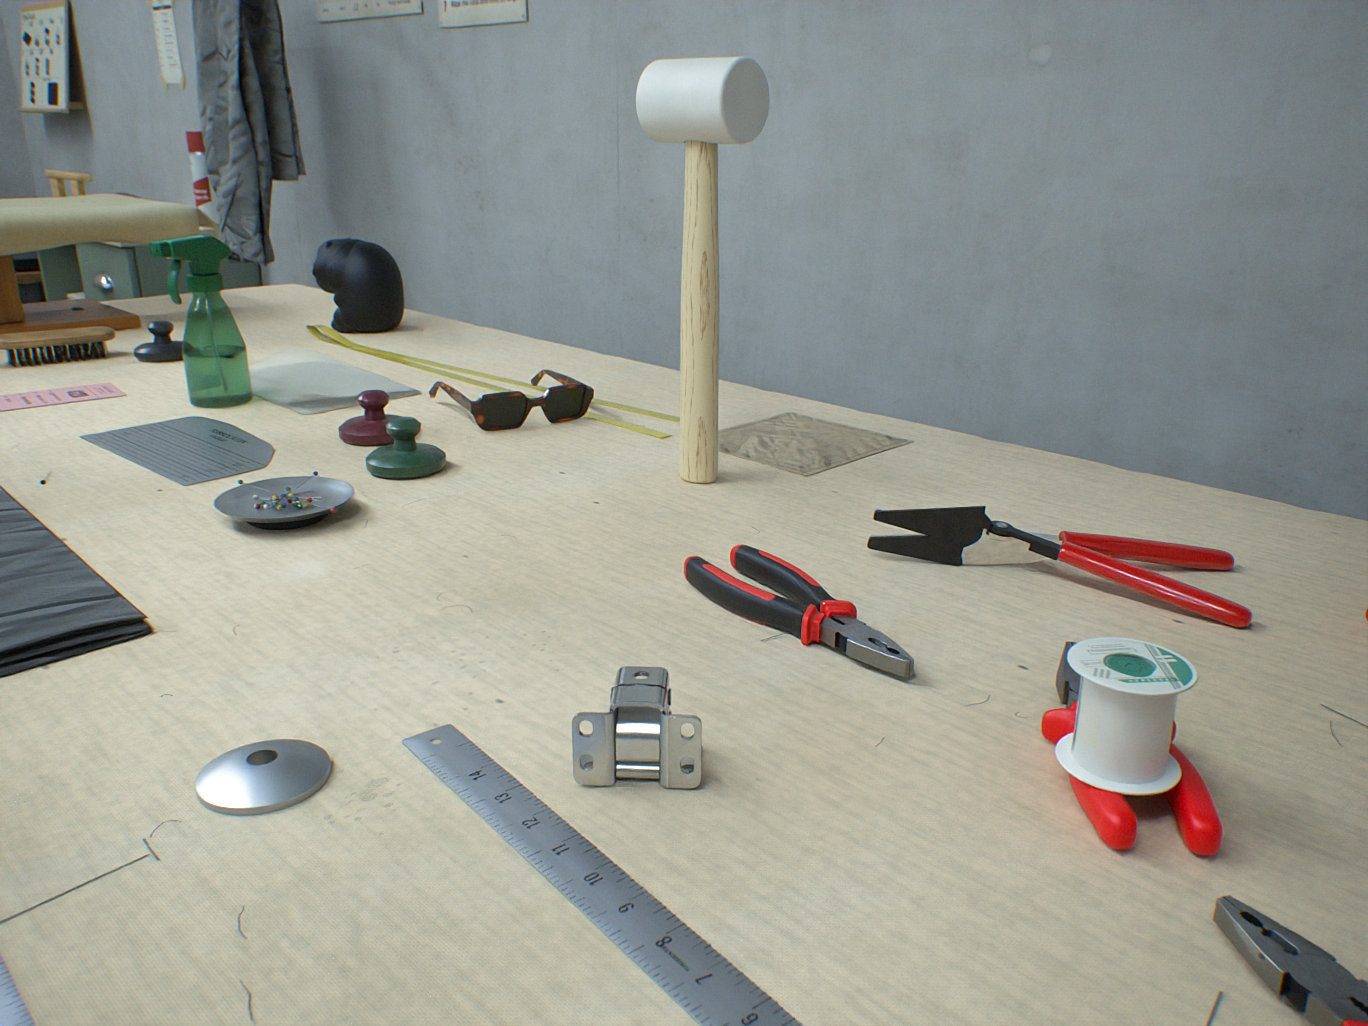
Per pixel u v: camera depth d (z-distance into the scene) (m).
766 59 1.687
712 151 0.921
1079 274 1.413
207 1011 0.420
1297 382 1.264
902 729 0.610
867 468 1.057
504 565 0.829
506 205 2.224
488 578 0.806
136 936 0.458
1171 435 1.377
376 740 0.598
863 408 1.702
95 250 2.995
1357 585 0.797
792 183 1.703
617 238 2.013
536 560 0.839
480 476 1.032
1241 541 0.877
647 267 1.974
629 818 0.532
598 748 0.548
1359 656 0.695
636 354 2.047
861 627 0.694
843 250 1.663
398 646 0.703
